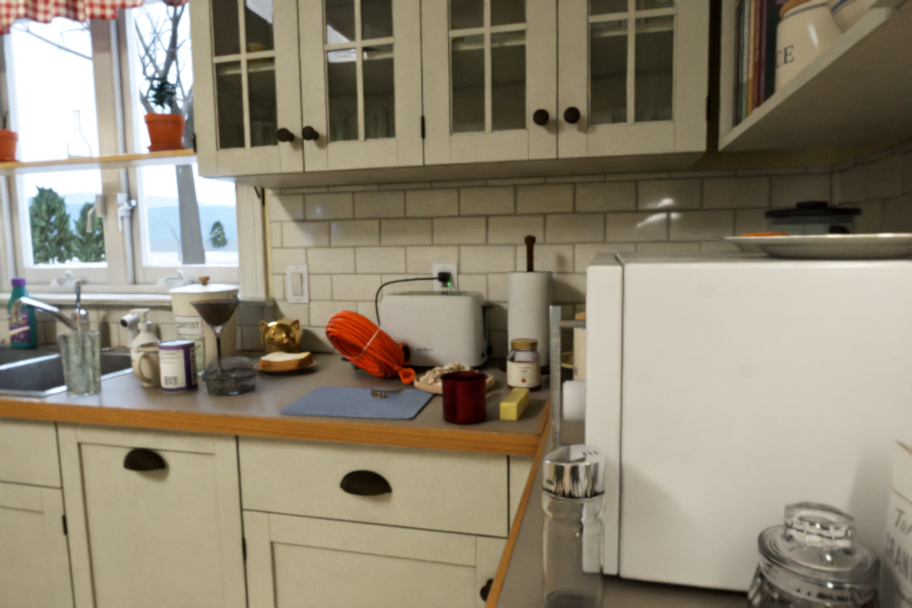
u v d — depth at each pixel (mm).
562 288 1573
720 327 497
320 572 1168
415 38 1268
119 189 1983
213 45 1391
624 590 546
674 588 547
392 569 1128
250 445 1166
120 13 1941
